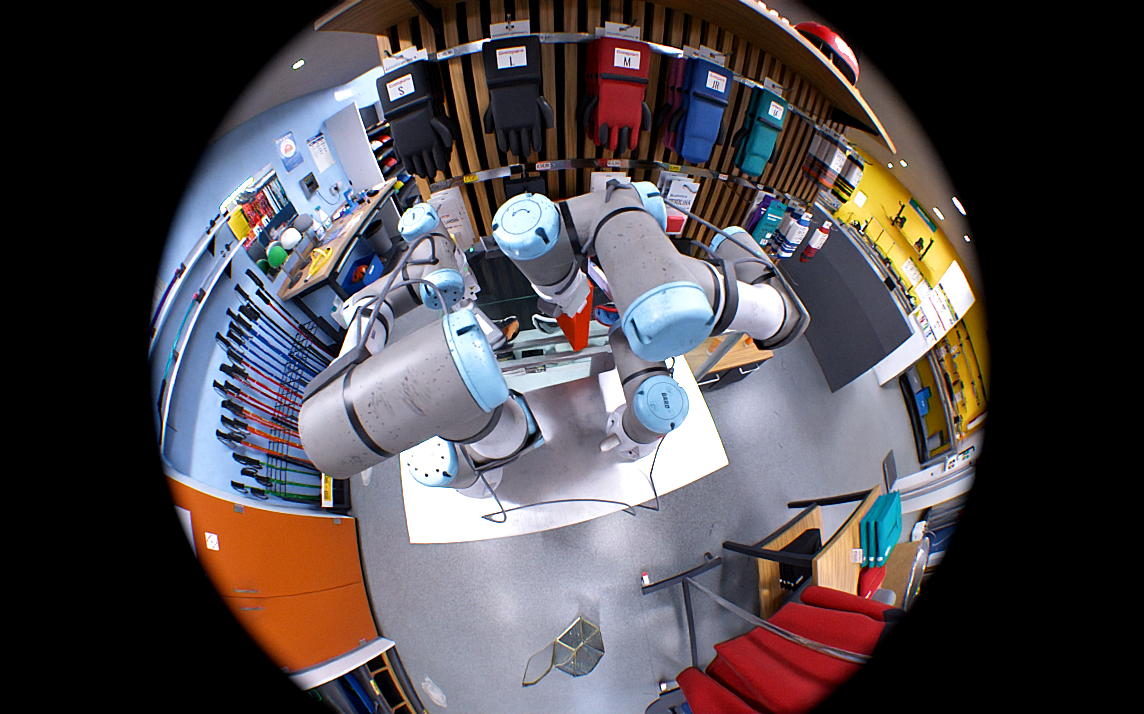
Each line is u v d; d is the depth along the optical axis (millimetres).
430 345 135
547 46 268
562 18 203
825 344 1567
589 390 582
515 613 932
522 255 205
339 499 1121
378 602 815
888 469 970
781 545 792
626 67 243
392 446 133
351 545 915
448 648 729
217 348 379
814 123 317
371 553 1006
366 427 119
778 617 330
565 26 219
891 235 1320
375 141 1538
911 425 1127
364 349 145
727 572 990
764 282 230
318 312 1417
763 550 750
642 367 393
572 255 225
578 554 1133
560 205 205
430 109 261
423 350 133
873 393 1477
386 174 2008
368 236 1878
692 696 180
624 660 739
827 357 1561
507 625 883
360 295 246
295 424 998
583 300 401
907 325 591
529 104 301
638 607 945
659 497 1281
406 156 322
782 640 218
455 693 484
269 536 348
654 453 508
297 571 402
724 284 171
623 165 588
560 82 373
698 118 331
